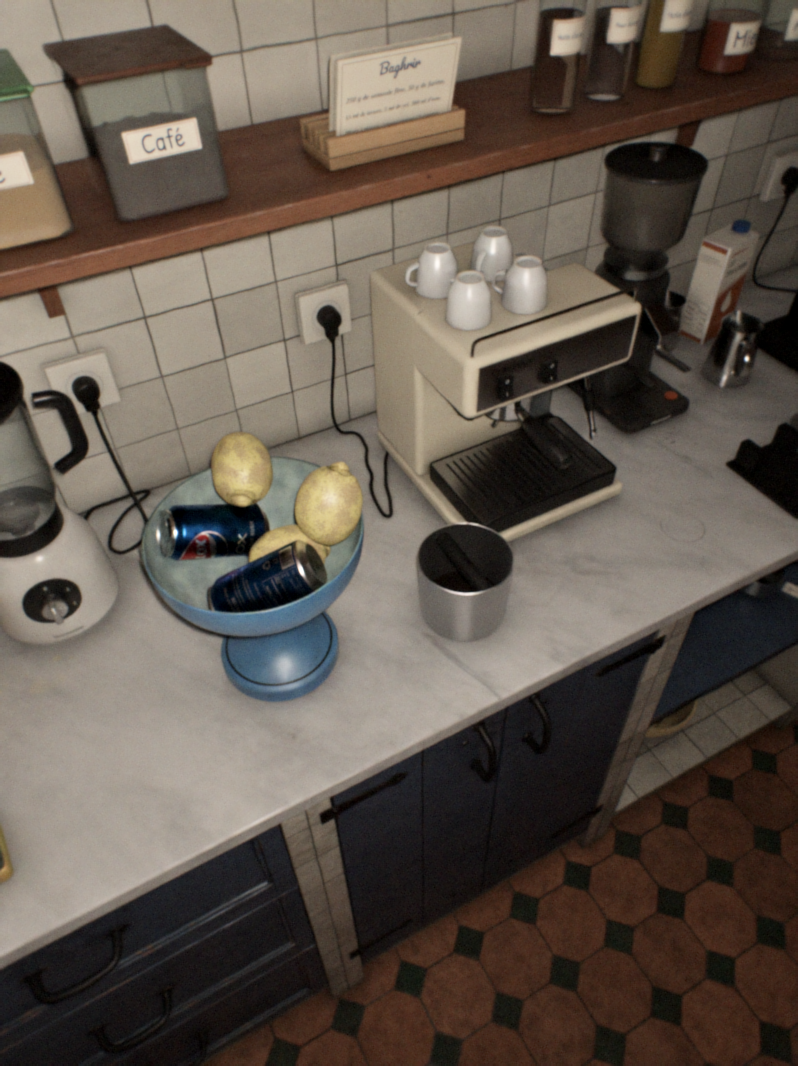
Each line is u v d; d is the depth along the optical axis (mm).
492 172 934
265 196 854
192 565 942
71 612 1049
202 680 1035
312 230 1145
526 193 1287
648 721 1422
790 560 1180
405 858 1270
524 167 1253
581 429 1380
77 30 864
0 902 846
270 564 817
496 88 1080
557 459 1038
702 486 1270
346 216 1157
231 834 890
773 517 1216
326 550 916
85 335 1082
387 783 1053
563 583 1135
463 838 1343
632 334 1066
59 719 1000
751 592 1614
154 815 908
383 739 967
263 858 1027
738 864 1730
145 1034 1112
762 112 1426
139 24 888
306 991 1462
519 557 1172
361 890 1265
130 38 794
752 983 1570
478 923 1658
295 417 1351
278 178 887
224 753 960
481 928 1651
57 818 909
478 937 1639
